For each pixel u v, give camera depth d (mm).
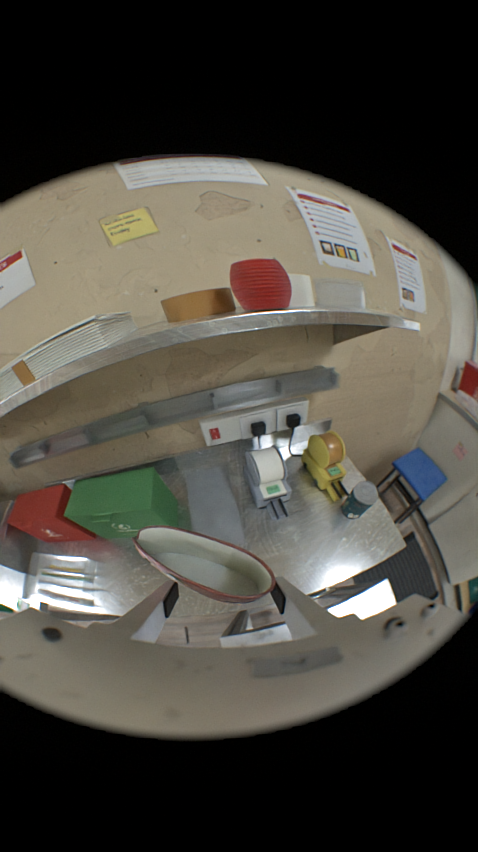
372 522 355
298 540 396
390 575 627
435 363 388
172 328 167
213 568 132
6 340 291
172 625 809
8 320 257
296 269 251
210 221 167
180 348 392
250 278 139
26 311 258
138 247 209
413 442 787
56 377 185
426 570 483
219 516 501
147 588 385
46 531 467
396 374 452
